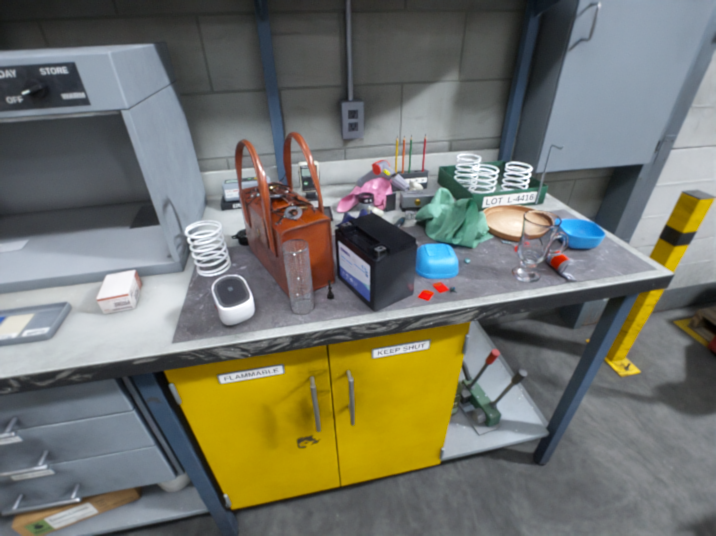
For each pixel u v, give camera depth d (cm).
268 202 67.6
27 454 76.7
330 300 76.3
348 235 73.7
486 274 83.3
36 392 68.1
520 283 80.2
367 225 74.7
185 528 119.0
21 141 98.6
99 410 74.0
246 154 122.7
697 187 157.5
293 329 69.5
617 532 115.9
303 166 112.5
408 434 103.1
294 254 69.7
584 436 143.7
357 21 108.1
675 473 130.7
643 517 119.2
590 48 110.8
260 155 123.9
